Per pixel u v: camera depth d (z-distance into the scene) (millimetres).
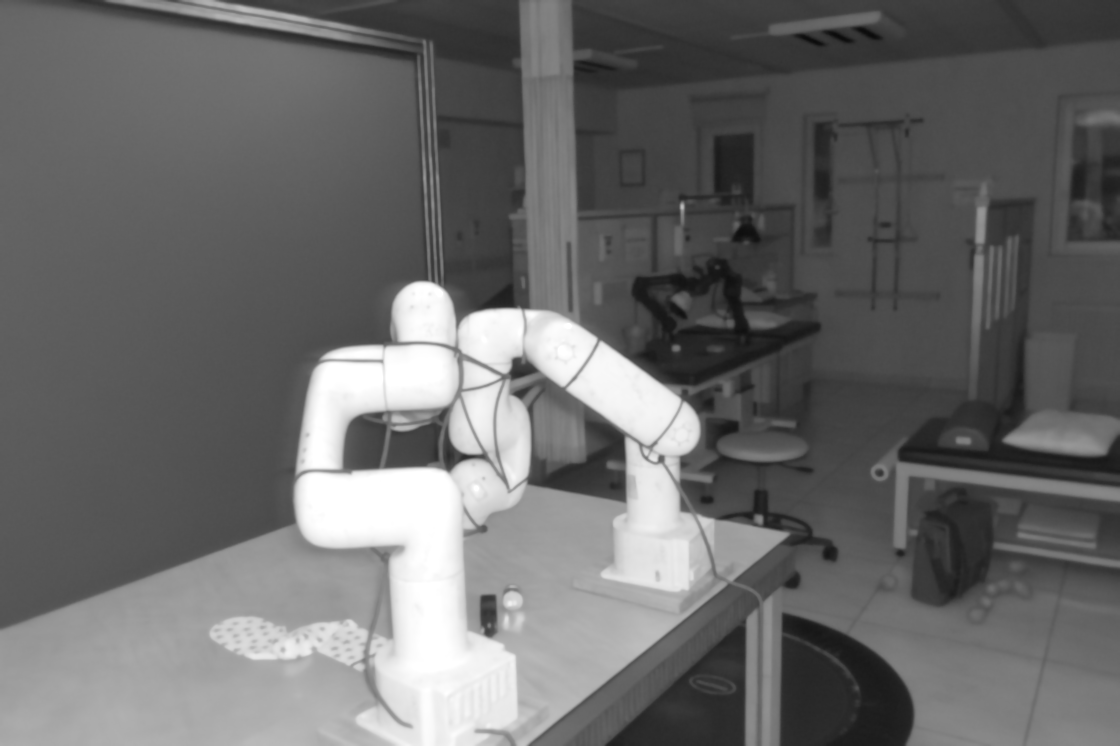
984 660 2971
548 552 1552
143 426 1466
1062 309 6579
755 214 6859
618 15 5005
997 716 2648
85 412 1388
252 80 1581
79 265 1364
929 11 5122
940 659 2986
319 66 1696
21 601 1331
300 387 1717
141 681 1155
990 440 3692
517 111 7037
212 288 1549
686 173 8054
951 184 6931
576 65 6270
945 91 6851
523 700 1054
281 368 1678
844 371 7591
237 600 1392
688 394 4236
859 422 6187
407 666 977
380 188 1842
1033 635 3129
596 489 4889
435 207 1932
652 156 8201
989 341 5200
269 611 1351
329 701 1097
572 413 4310
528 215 4274
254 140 1594
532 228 4262
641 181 8285
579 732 1025
